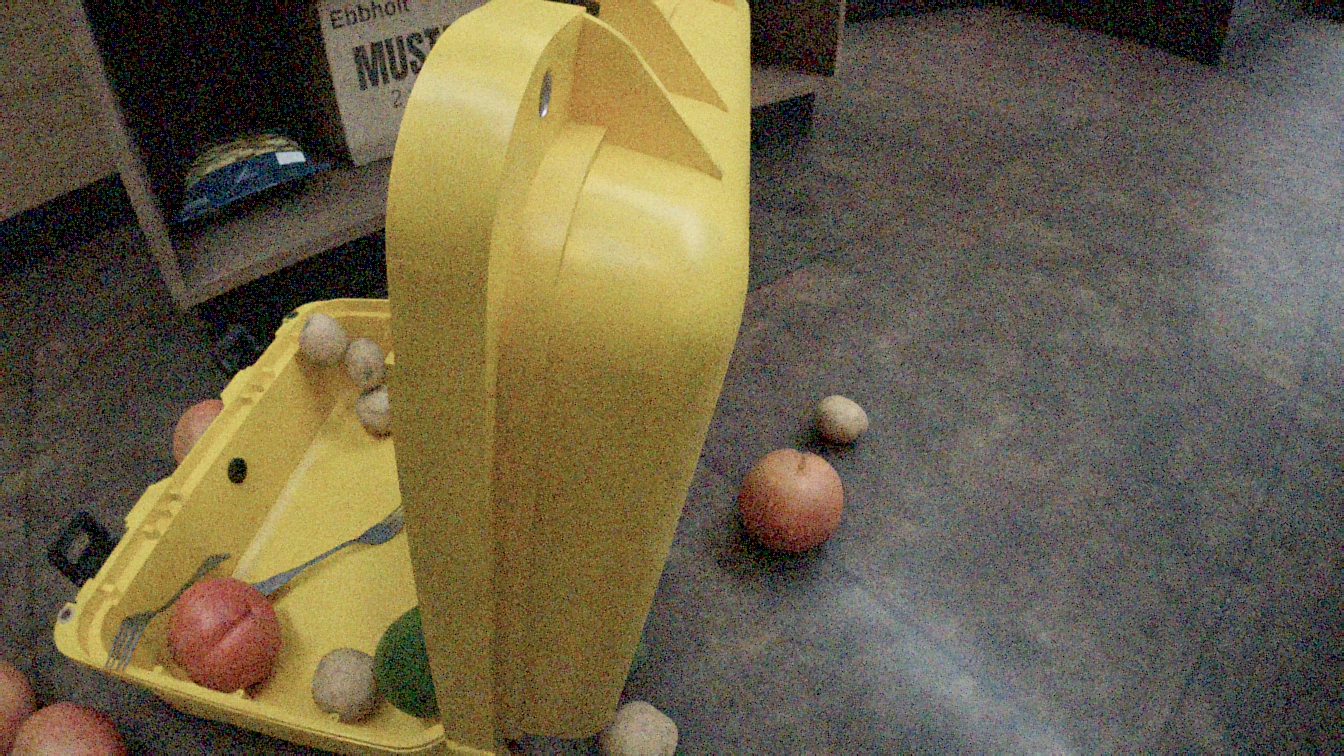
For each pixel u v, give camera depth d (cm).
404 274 12.4
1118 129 141.5
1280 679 41.4
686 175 16.4
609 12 19.5
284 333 61.3
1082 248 94.9
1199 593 48.7
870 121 136.8
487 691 23.7
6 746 34.6
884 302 83.3
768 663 47.4
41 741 31.8
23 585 49.8
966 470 61.3
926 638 48.2
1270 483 57.3
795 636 49.0
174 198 88.8
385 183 86.5
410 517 17.2
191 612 39.7
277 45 111.8
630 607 22.0
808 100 126.3
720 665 47.4
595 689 25.9
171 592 44.2
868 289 85.7
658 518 18.9
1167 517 55.3
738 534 56.7
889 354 75.2
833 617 50.1
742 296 15.8
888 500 59.0
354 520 57.2
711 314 14.9
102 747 34.5
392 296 12.7
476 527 17.1
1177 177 119.9
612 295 14.4
